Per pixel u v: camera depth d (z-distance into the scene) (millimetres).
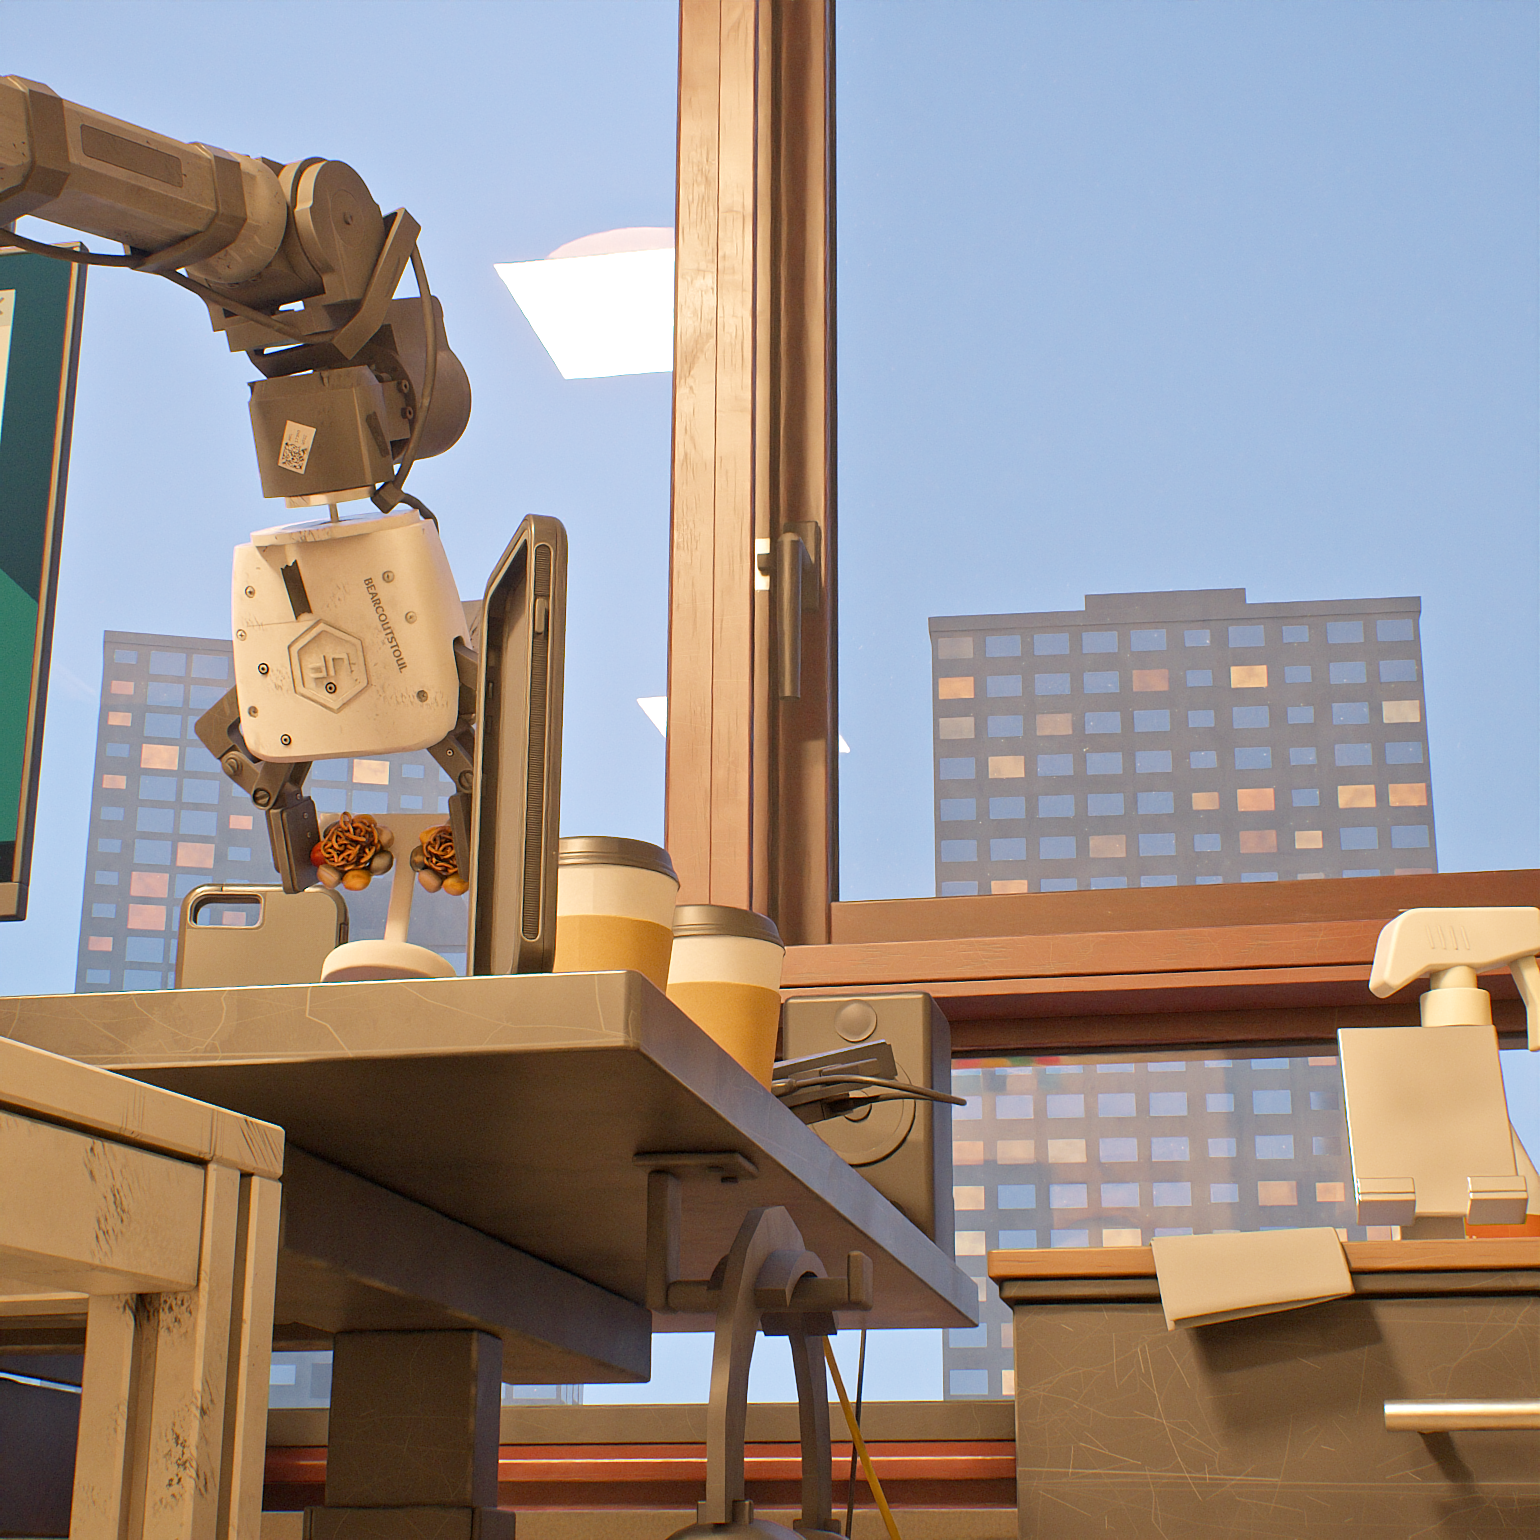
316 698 1200
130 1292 786
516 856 916
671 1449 1761
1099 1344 1110
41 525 1595
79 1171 735
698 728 1925
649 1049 829
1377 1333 1090
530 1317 1241
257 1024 841
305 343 1191
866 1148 1489
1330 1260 1081
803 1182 1060
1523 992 1334
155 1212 766
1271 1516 1076
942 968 1760
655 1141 968
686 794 1911
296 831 1238
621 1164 1016
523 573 955
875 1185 1482
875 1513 1633
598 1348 1352
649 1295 980
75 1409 1610
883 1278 1339
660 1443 1772
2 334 1643
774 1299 933
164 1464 769
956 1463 1714
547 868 865
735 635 1863
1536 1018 1323
